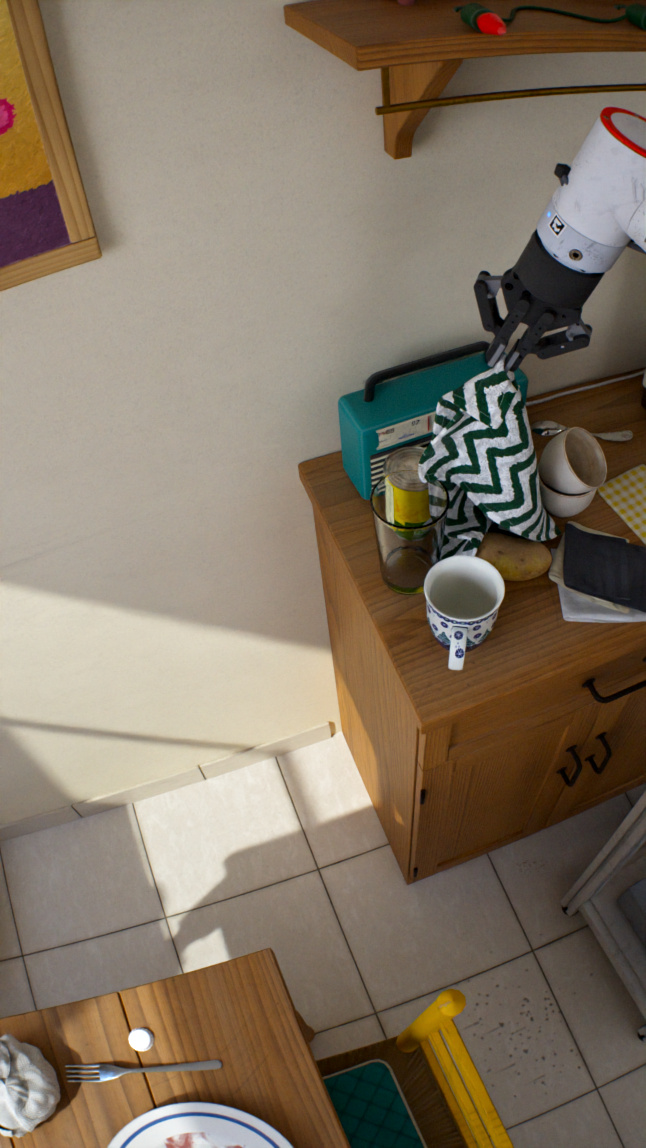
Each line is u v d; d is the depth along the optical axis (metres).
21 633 1.265
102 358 0.938
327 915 1.656
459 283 1.031
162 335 0.944
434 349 1.109
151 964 1.606
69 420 0.990
